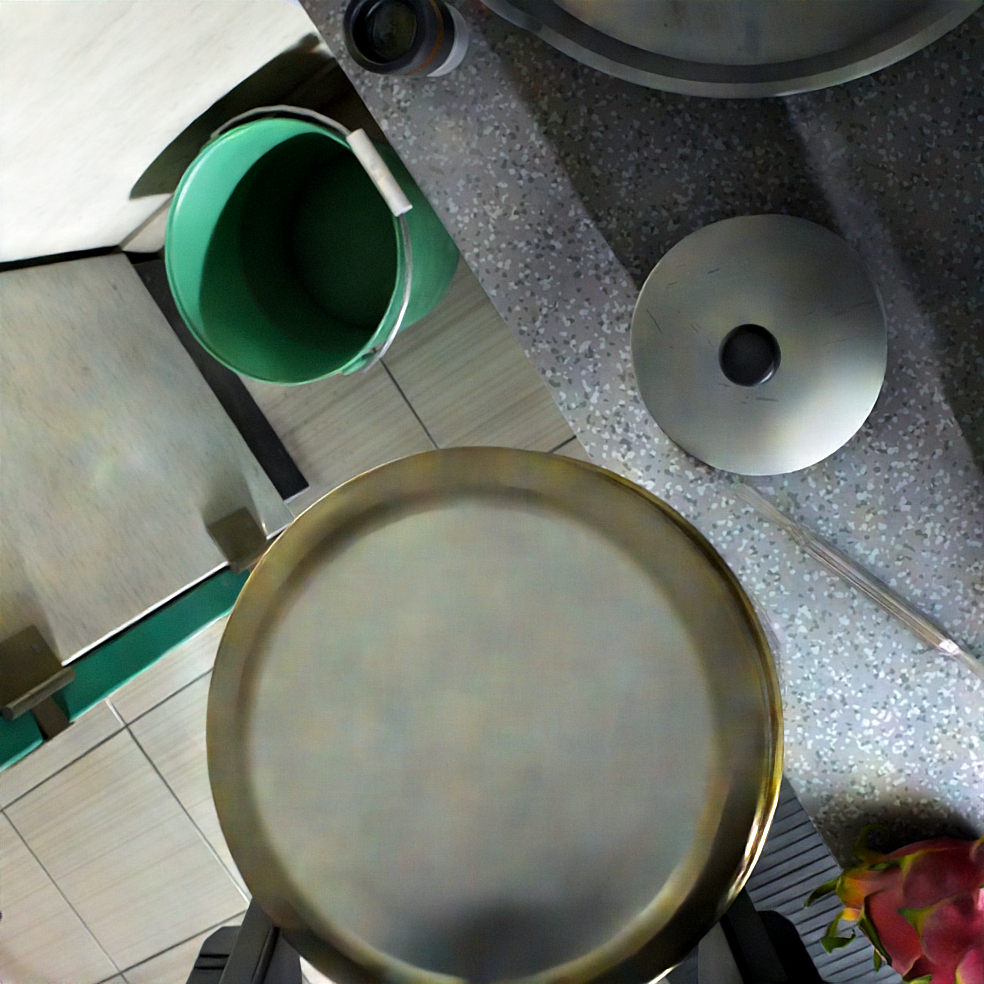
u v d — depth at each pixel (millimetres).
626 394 541
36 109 968
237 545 1383
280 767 195
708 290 437
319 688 193
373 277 1473
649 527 180
